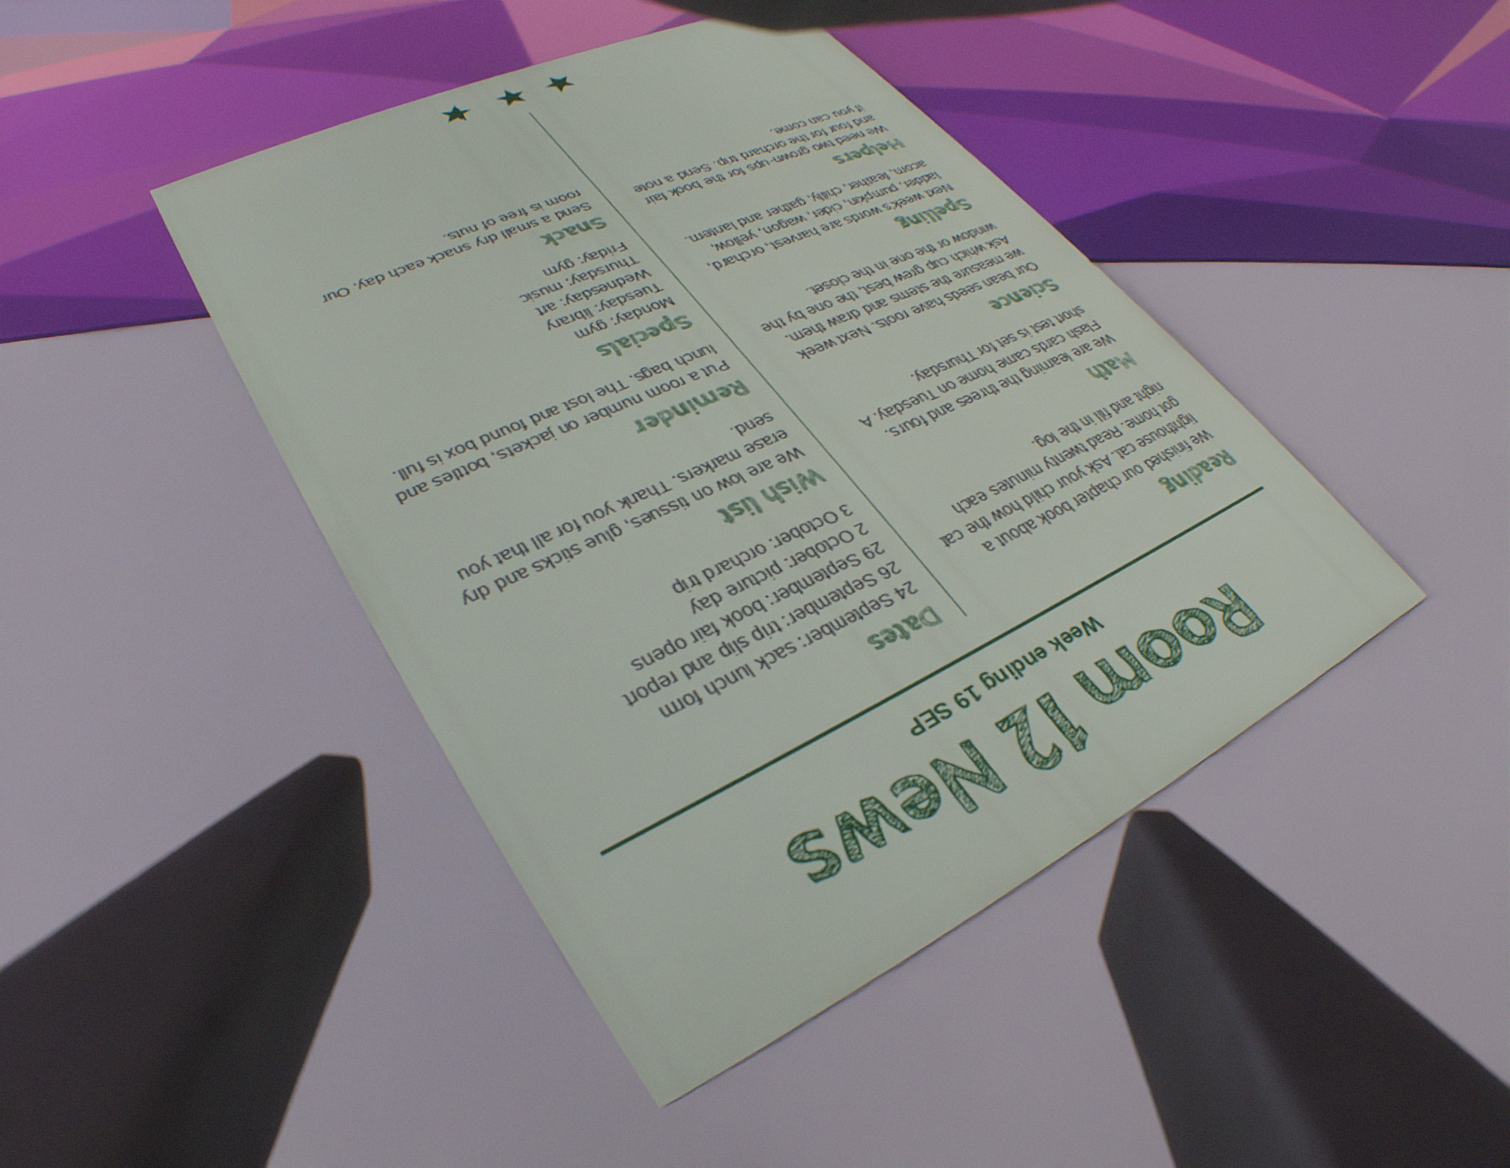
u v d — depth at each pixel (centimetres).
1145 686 27.3
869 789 25.3
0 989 7.7
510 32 39.3
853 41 40.7
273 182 33.9
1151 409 32.1
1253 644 28.2
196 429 29.0
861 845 24.6
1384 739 27.2
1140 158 38.6
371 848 23.6
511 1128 21.0
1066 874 24.7
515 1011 22.2
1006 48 41.5
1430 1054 8.3
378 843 23.7
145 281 31.4
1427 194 39.9
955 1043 22.6
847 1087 22.0
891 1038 22.6
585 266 32.9
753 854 24.3
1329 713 27.5
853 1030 22.6
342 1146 20.4
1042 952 23.7
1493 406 34.2
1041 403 31.7
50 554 26.6
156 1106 7.1
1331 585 29.4
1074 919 24.2
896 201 35.7
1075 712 26.8
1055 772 25.9
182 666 25.4
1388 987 9.1
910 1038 22.6
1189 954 9.9
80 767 23.8
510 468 28.9
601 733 25.4
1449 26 48.3
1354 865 25.3
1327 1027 8.6
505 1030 22.0
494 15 39.9
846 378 31.5
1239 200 37.9
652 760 25.2
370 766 24.6
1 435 28.4
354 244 32.7
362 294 31.7
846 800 25.1
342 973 22.2
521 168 35.0
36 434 28.5
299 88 36.8
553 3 40.5
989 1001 23.1
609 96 37.4
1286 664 28.0
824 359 31.8
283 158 34.6
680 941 23.2
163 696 25.0
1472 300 37.0
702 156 36.0
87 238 32.3
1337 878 25.1
